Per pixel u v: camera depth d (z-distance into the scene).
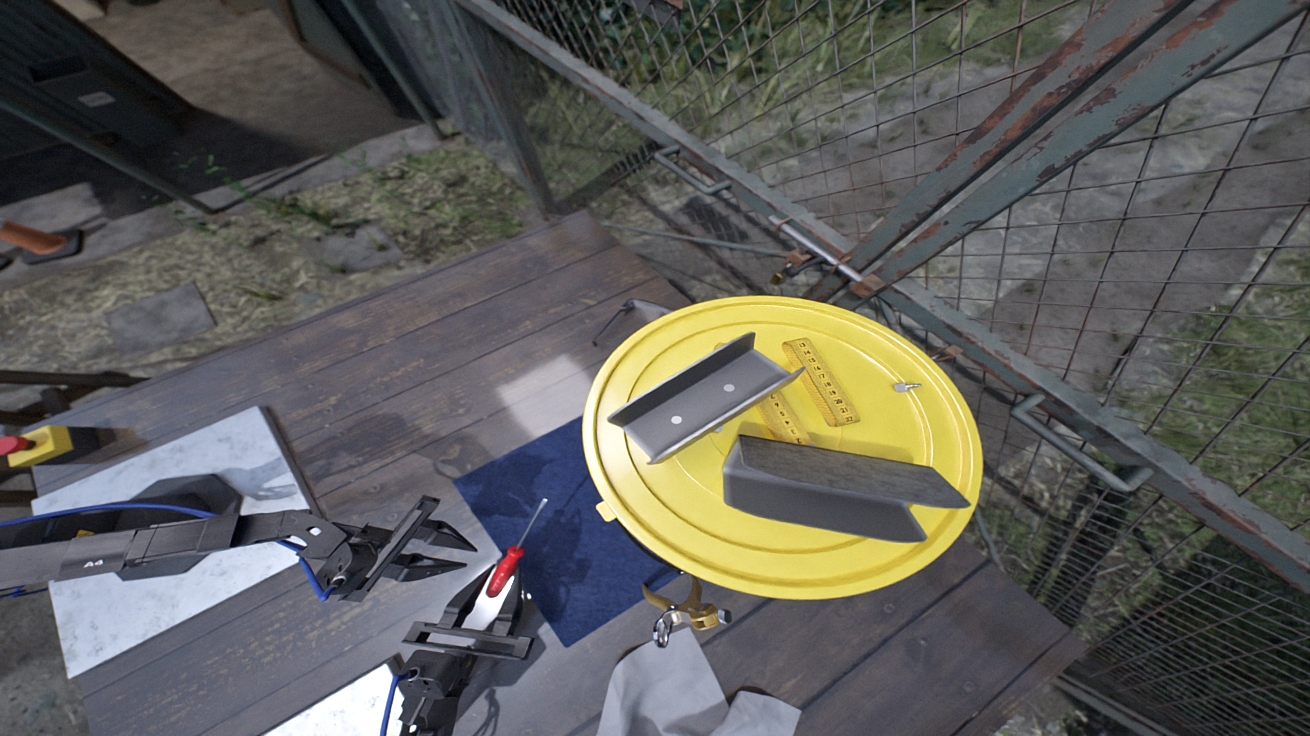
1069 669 1.018
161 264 1.836
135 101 2.026
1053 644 0.523
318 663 0.516
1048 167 0.315
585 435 0.272
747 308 0.327
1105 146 0.299
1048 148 0.307
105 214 1.969
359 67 2.002
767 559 0.245
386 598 0.548
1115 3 0.237
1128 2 0.233
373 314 0.753
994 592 0.549
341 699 0.486
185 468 0.610
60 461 0.620
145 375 1.586
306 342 0.727
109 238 1.899
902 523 0.237
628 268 0.801
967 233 0.410
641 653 0.515
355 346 0.723
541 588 0.549
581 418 0.658
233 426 0.640
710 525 0.259
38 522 0.434
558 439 0.642
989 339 0.489
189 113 2.326
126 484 0.600
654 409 0.271
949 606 0.542
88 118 2.162
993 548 0.845
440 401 0.675
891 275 0.516
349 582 0.329
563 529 0.582
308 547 0.373
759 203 0.616
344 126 2.270
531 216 1.959
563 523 0.586
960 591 0.550
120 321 1.690
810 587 0.232
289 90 2.425
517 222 1.947
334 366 0.705
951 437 0.279
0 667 1.169
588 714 0.492
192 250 1.872
